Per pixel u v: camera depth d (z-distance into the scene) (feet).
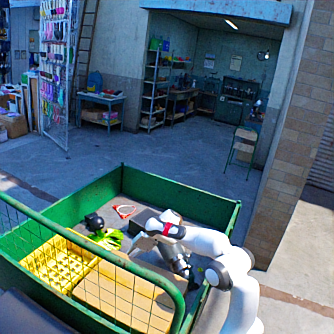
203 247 3.155
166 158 14.686
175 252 4.605
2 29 19.332
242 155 15.844
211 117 25.922
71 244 4.877
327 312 6.219
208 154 16.208
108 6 15.358
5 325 2.630
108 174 6.368
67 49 10.684
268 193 6.726
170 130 19.742
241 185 12.890
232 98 24.707
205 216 6.360
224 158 15.977
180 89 20.495
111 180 6.584
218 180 13.050
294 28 11.702
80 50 16.620
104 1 15.341
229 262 2.884
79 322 2.928
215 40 23.468
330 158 13.049
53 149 13.656
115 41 16.038
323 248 8.889
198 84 25.687
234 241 8.808
